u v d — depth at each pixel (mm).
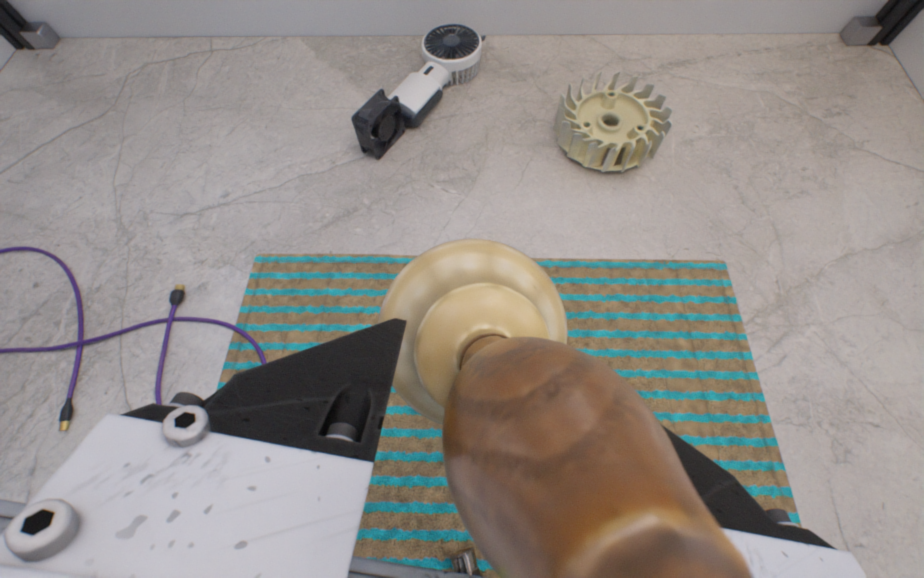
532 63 605
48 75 618
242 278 461
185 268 469
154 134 560
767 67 590
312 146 544
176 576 52
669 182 505
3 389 413
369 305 439
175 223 496
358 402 89
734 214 483
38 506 51
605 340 417
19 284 465
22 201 516
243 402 77
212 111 577
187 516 57
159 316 444
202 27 636
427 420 387
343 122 562
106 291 458
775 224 476
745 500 89
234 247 479
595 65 600
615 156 487
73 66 626
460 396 50
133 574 51
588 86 581
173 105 584
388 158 532
